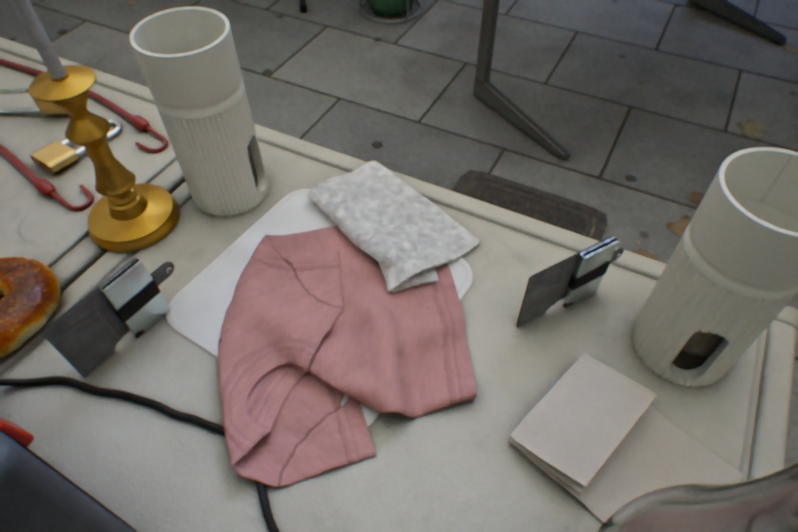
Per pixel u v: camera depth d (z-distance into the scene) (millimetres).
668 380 462
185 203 602
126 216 554
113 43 2202
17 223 580
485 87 1890
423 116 1896
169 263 491
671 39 2189
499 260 545
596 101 1939
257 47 2175
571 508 401
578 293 499
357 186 590
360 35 2229
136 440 434
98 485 413
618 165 1731
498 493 407
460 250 547
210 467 421
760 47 2148
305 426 438
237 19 2313
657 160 1744
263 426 431
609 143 1797
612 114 1892
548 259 545
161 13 489
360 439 430
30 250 557
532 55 2125
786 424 440
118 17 2331
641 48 2149
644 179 1691
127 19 2320
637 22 2273
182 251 555
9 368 479
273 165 634
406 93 1977
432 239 548
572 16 2307
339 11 2348
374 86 2005
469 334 492
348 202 570
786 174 378
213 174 540
